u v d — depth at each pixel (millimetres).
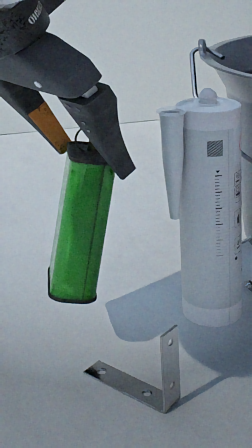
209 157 521
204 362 520
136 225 763
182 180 542
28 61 420
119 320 581
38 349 546
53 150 1035
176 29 1132
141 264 675
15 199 854
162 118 513
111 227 761
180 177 531
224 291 555
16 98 510
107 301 611
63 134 544
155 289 628
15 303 615
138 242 722
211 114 511
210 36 1146
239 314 573
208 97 526
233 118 518
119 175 489
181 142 520
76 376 511
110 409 475
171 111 525
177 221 769
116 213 798
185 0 1122
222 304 558
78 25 1101
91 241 495
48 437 451
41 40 428
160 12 1120
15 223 784
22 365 527
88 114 425
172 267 666
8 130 1128
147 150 1015
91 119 429
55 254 506
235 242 549
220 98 553
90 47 1114
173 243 716
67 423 463
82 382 504
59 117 1138
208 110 520
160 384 498
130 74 1139
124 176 492
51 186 891
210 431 450
